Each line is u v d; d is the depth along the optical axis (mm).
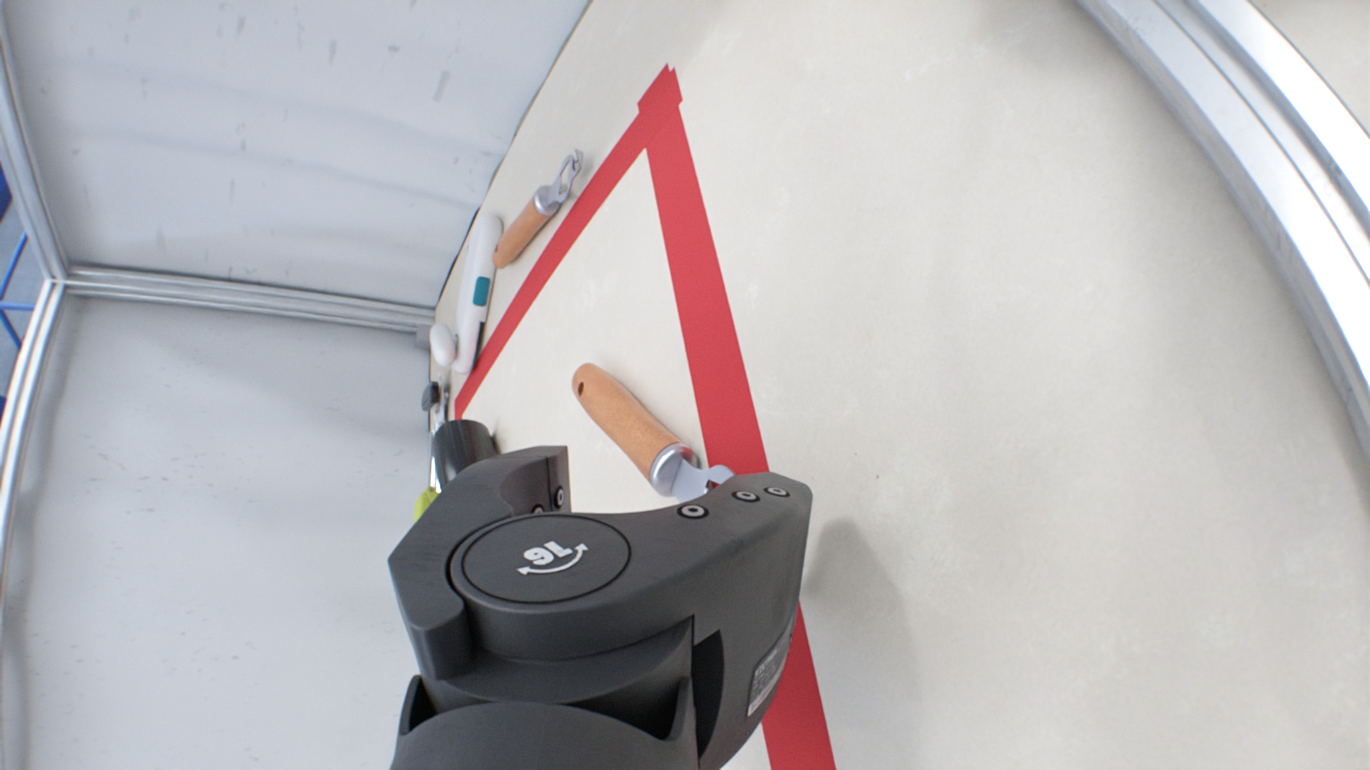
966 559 177
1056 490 155
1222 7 87
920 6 187
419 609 99
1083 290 148
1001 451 169
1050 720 151
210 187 510
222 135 453
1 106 264
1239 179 95
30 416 438
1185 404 126
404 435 802
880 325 206
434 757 81
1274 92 83
